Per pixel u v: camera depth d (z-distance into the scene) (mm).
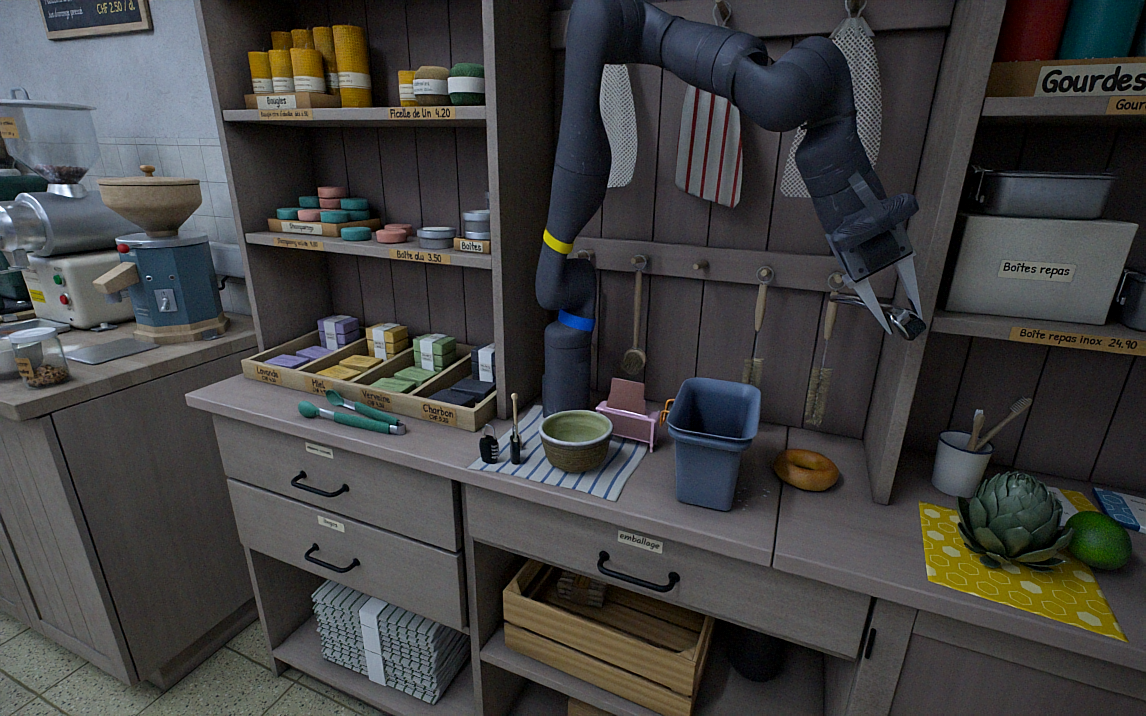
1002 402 943
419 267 1345
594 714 1120
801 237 989
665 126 1024
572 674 1078
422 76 987
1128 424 883
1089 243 705
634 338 1111
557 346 1007
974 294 765
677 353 1149
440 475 955
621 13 717
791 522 808
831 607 768
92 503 1223
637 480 905
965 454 850
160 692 1459
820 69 554
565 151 830
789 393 1082
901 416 805
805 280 991
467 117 937
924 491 893
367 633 1340
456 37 1131
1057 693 690
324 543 1198
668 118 1017
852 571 714
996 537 691
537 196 1087
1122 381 869
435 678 1322
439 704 1340
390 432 1035
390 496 1065
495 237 982
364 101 1153
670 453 991
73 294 1474
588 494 864
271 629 1463
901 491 892
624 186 1087
